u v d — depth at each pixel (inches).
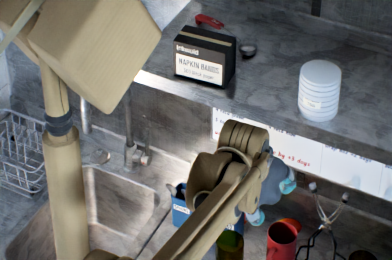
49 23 37.11
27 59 99.16
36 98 101.92
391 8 72.11
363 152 64.68
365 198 83.91
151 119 93.68
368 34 73.90
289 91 69.61
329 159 83.17
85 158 97.86
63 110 41.14
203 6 80.98
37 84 100.52
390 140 64.38
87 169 97.08
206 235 36.32
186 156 93.81
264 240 87.13
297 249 86.11
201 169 45.72
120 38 37.95
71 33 36.26
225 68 68.76
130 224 98.03
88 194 98.85
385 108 67.66
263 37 76.40
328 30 75.73
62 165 42.36
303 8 76.47
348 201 85.21
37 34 37.16
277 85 70.31
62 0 37.38
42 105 102.01
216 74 69.39
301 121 66.34
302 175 86.43
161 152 94.81
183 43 69.22
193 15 79.62
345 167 82.66
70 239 45.20
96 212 100.05
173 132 92.95
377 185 81.80
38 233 91.78
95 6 36.39
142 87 91.88
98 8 36.35
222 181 45.01
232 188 44.59
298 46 75.15
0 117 104.03
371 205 83.97
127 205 96.80
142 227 97.21
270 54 74.13
